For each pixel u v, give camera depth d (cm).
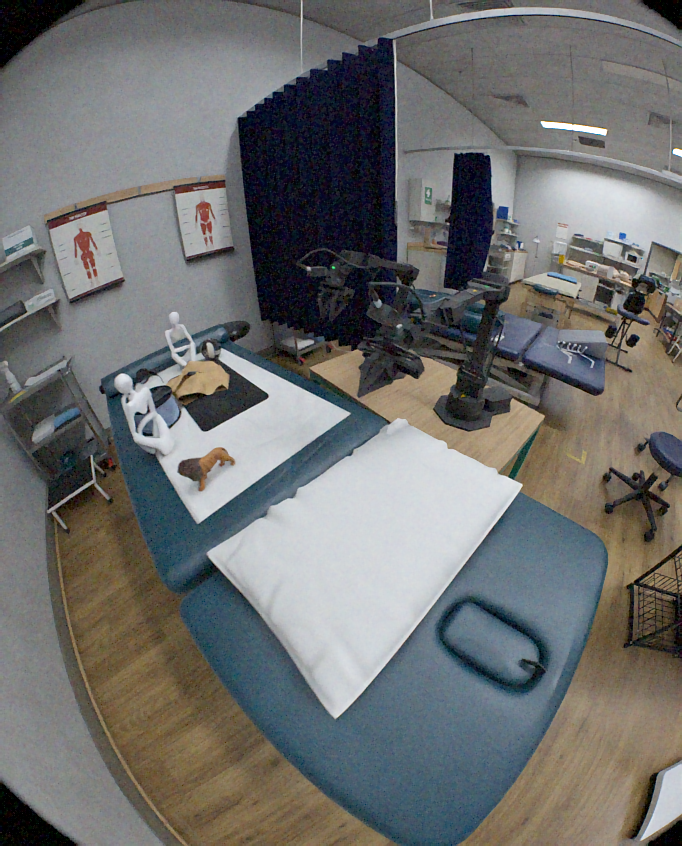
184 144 122.4
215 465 66.4
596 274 393.1
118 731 45.9
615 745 38.0
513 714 25.3
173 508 55.9
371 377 52.3
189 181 141.7
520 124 303.6
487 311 76.1
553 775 38.2
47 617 63.1
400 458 53.5
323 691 27.0
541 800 31.2
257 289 222.4
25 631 45.0
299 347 255.1
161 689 65.9
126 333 164.4
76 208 94.3
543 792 33.8
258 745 56.6
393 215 117.5
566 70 113.1
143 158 109.0
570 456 161.2
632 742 35.4
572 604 37.1
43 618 60.2
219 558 42.3
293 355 278.8
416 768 20.9
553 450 166.6
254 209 180.6
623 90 96.3
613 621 79.7
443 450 57.7
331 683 27.2
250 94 125.9
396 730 25.8
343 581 35.5
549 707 24.8
